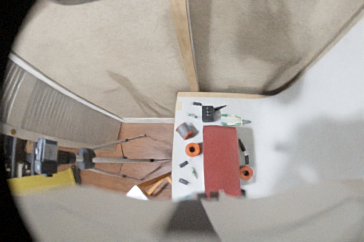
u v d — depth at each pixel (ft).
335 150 0.896
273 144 1.767
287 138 1.631
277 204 0.168
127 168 3.437
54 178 1.780
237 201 0.197
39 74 0.716
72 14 0.429
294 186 1.403
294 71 1.568
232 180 1.192
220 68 1.554
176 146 1.681
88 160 1.118
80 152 1.117
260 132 1.880
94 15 0.561
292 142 1.549
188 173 1.602
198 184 1.578
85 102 1.987
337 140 0.883
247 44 1.166
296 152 1.466
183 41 0.998
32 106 0.744
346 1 0.515
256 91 2.177
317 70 1.103
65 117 1.594
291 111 1.612
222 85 1.971
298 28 0.911
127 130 3.787
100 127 2.807
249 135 1.865
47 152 0.549
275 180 1.622
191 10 0.785
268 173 1.690
